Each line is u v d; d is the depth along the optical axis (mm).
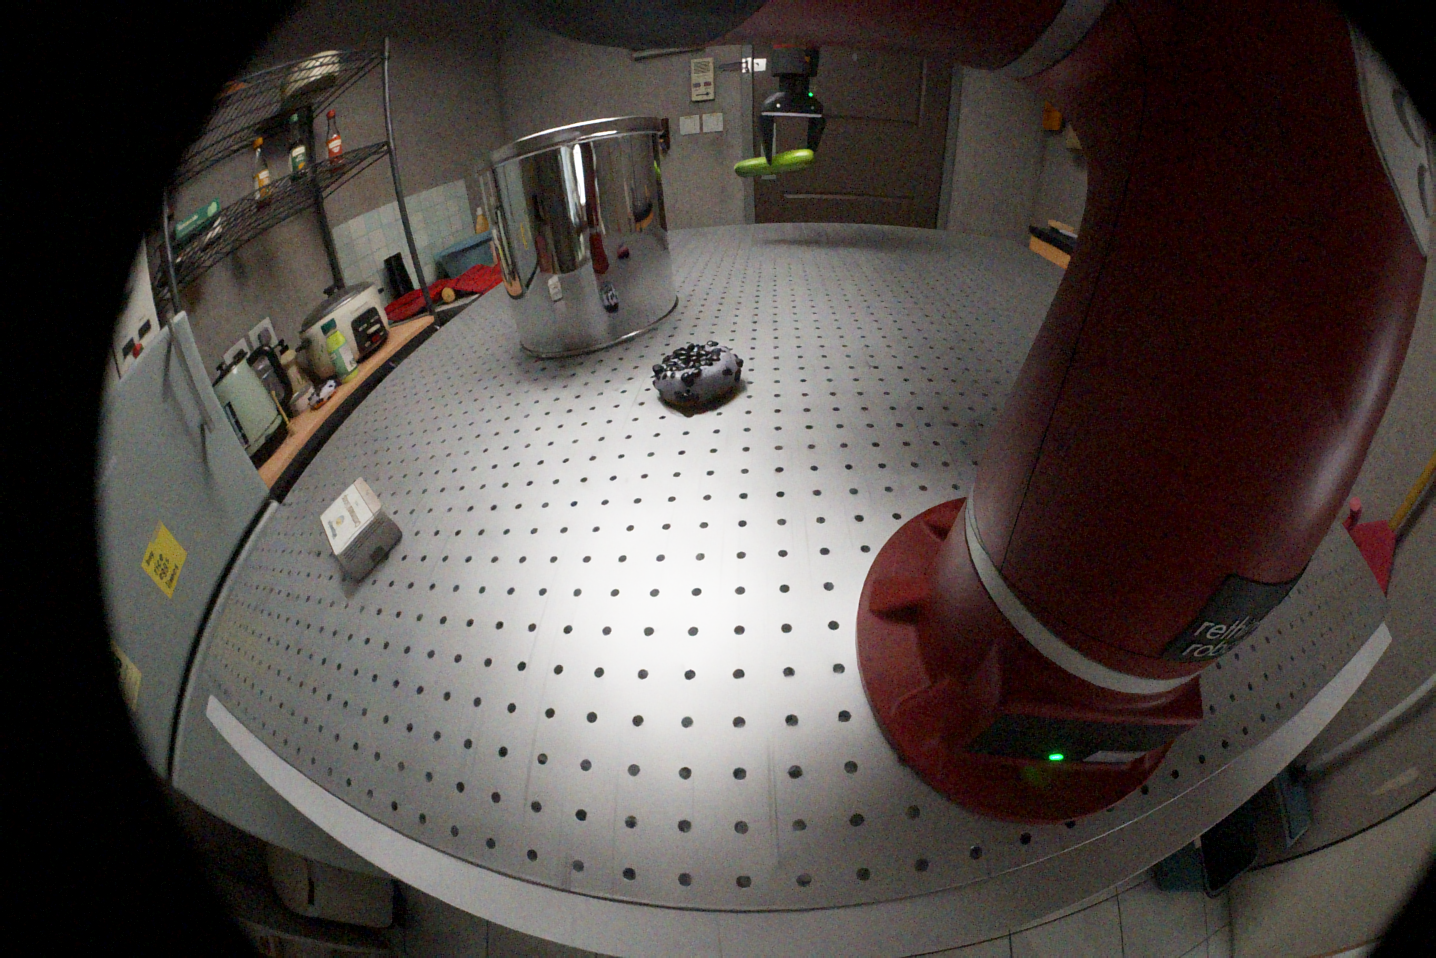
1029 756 156
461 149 976
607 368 427
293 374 496
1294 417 53
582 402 379
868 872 144
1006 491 131
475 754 156
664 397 367
